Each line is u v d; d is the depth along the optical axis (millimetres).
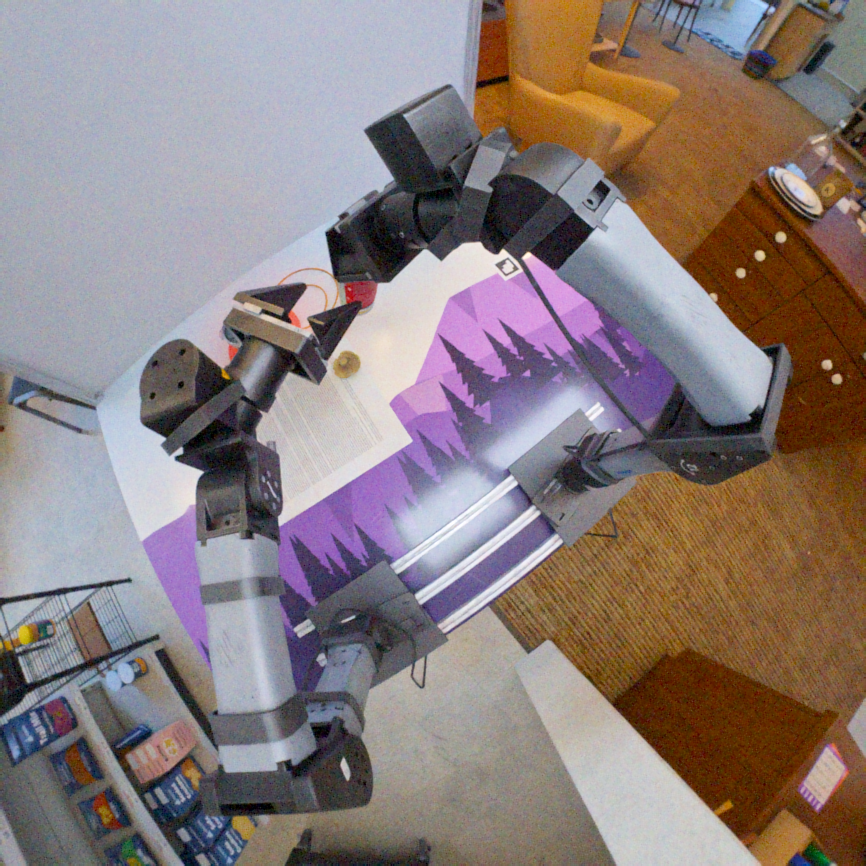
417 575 626
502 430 697
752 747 592
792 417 1241
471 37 548
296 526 647
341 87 533
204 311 772
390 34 479
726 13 3581
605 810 422
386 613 574
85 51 248
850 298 784
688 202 1895
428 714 1169
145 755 798
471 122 212
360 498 663
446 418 703
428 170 214
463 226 236
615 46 2339
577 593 1304
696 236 1808
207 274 715
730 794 527
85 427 1472
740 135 2237
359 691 325
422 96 197
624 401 713
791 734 544
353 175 757
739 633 1213
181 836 688
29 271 394
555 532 639
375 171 786
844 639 1153
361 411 706
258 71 417
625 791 436
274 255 811
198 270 687
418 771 1089
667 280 195
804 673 1124
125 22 252
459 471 677
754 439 190
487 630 1270
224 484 257
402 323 756
